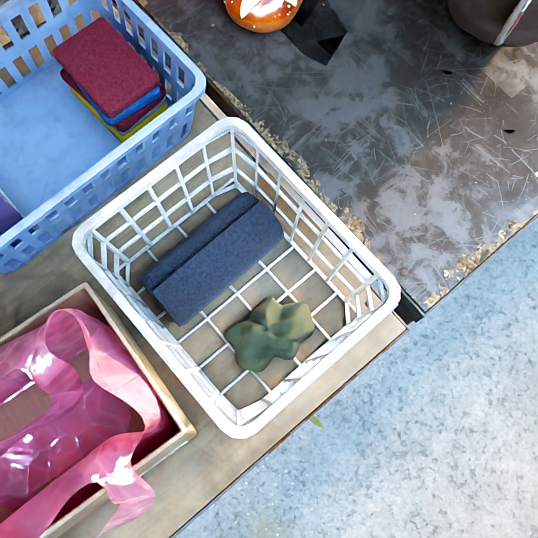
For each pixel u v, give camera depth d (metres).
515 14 0.588
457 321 1.578
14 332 0.525
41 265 0.665
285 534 1.431
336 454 1.482
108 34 0.661
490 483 1.472
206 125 0.715
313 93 0.730
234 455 0.616
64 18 0.694
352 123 0.720
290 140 0.712
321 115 0.722
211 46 0.744
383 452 1.486
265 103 0.725
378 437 1.495
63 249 0.670
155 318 0.647
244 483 1.459
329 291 0.664
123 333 0.551
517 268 1.621
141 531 0.595
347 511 1.447
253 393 0.633
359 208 0.691
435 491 1.464
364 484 1.465
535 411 1.520
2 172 0.689
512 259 1.627
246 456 0.616
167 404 0.511
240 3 0.713
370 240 0.681
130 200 0.576
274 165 0.587
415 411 1.514
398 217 0.689
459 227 0.688
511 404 1.524
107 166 0.593
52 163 0.693
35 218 0.574
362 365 0.643
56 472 0.604
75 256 0.668
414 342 1.561
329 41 0.750
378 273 0.558
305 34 0.752
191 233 0.636
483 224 0.689
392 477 1.470
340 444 1.488
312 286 0.665
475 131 0.721
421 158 0.710
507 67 0.746
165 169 0.580
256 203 0.624
